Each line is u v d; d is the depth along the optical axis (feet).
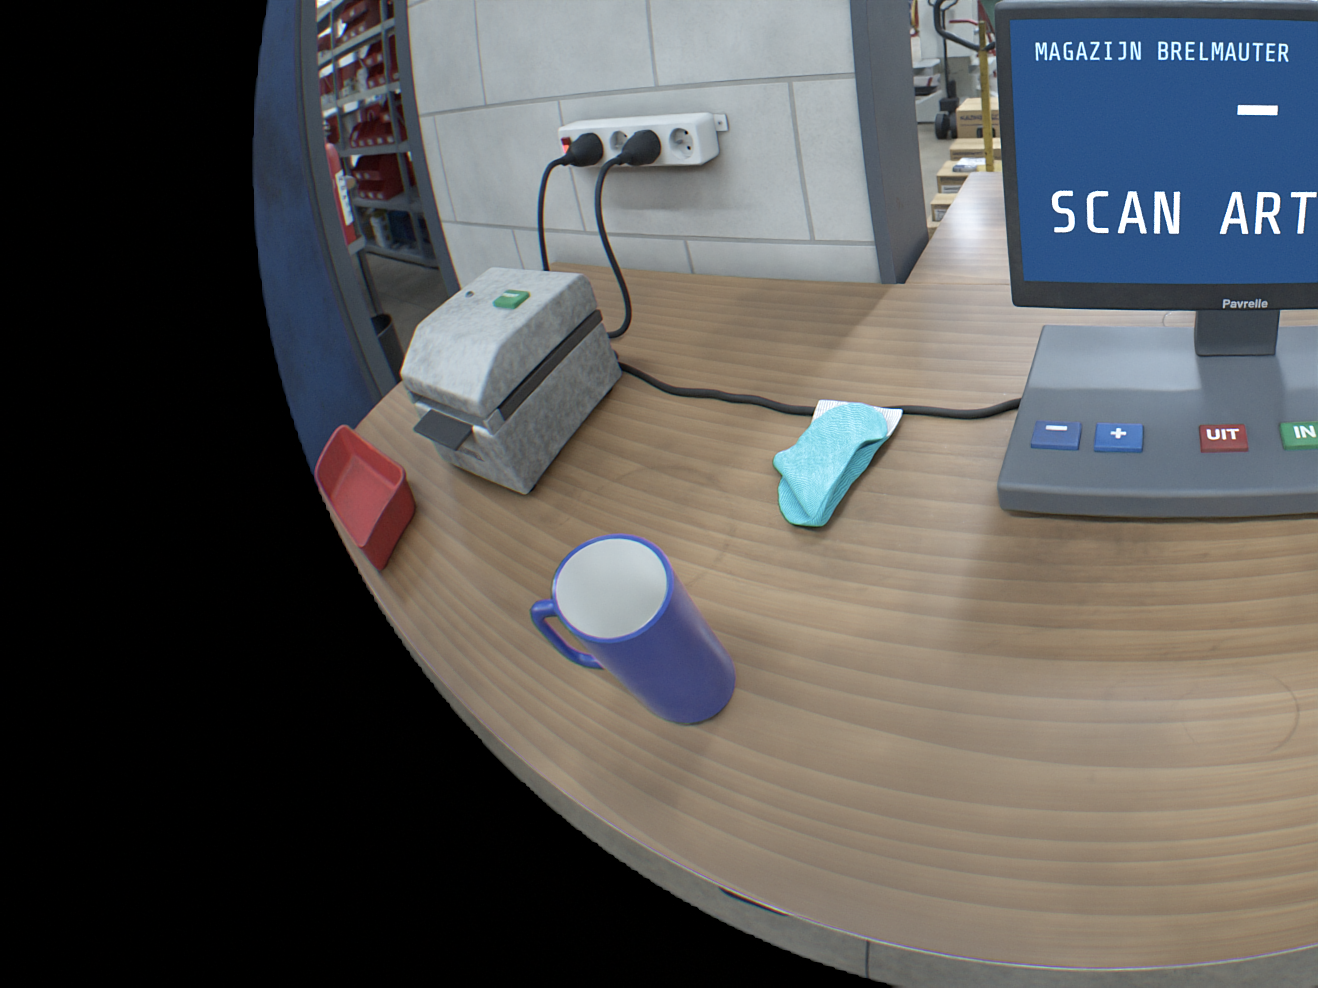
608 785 0.436
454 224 2.472
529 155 2.353
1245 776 0.726
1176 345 1.883
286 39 1.759
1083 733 0.835
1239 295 1.660
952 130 16.273
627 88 2.272
